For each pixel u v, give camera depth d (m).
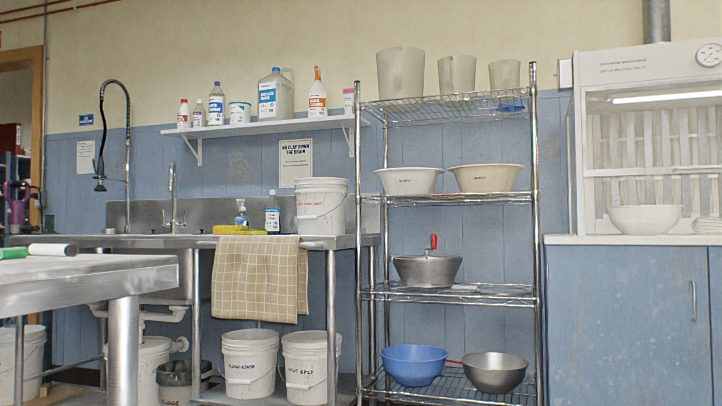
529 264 2.212
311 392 1.992
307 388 1.969
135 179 2.944
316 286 2.541
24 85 4.920
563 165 2.181
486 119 2.296
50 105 3.189
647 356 1.534
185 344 2.772
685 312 1.505
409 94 2.420
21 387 2.419
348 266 2.489
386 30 2.471
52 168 3.163
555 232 2.182
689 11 2.047
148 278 0.657
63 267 0.540
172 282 0.701
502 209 2.261
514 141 2.252
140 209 2.896
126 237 2.195
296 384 1.997
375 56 2.484
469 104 2.324
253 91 2.705
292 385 1.998
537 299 1.772
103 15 3.072
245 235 2.002
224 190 2.741
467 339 2.287
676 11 2.062
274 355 2.144
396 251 2.411
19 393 2.411
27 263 0.574
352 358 2.464
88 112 3.082
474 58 2.325
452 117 2.318
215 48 2.795
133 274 0.633
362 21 2.514
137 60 2.973
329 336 1.890
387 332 2.366
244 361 2.063
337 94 2.543
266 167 2.661
